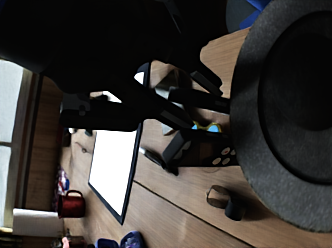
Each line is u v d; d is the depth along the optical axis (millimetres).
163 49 122
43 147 1290
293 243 105
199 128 264
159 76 398
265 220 146
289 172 79
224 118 234
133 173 427
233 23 646
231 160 168
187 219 254
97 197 588
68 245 565
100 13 118
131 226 386
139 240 334
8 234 1124
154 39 119
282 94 64
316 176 62
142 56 132
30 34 99
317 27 67
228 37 239
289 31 88
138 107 151
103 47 129
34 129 1281
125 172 454
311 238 87
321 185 57
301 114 56
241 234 167
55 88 1326
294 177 75
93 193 624
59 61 134
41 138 1290
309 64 51
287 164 82
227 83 236
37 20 95
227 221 191
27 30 97
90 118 156
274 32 98
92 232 568
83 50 130
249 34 118
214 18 1096
